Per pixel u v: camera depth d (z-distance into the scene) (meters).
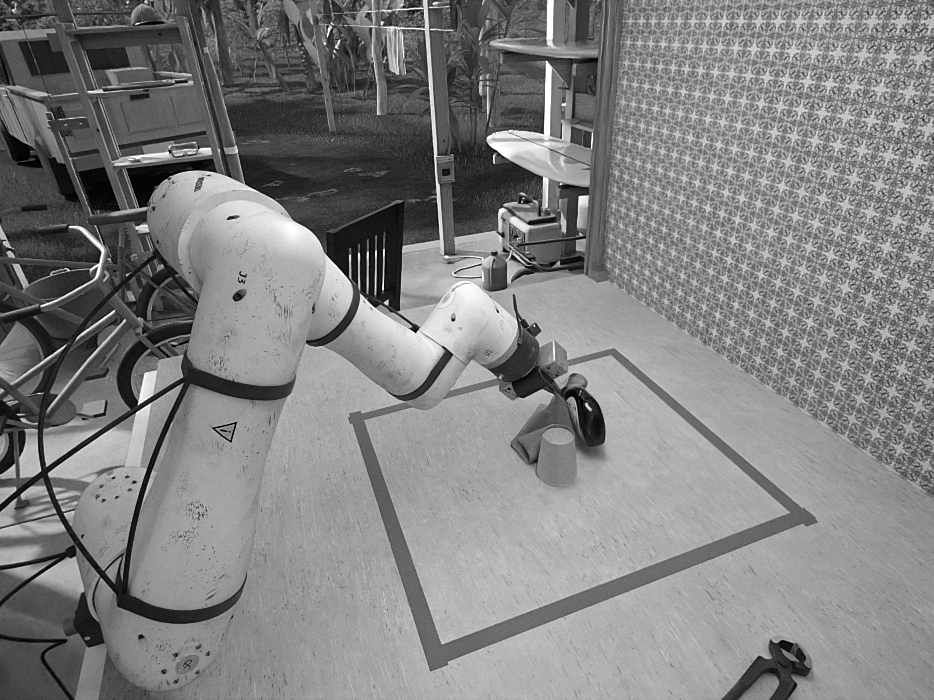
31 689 1.631
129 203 3.587
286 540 0.961
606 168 1.641
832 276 1.056
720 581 0.854
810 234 1.081
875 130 0.928
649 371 1.342
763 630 0.786
